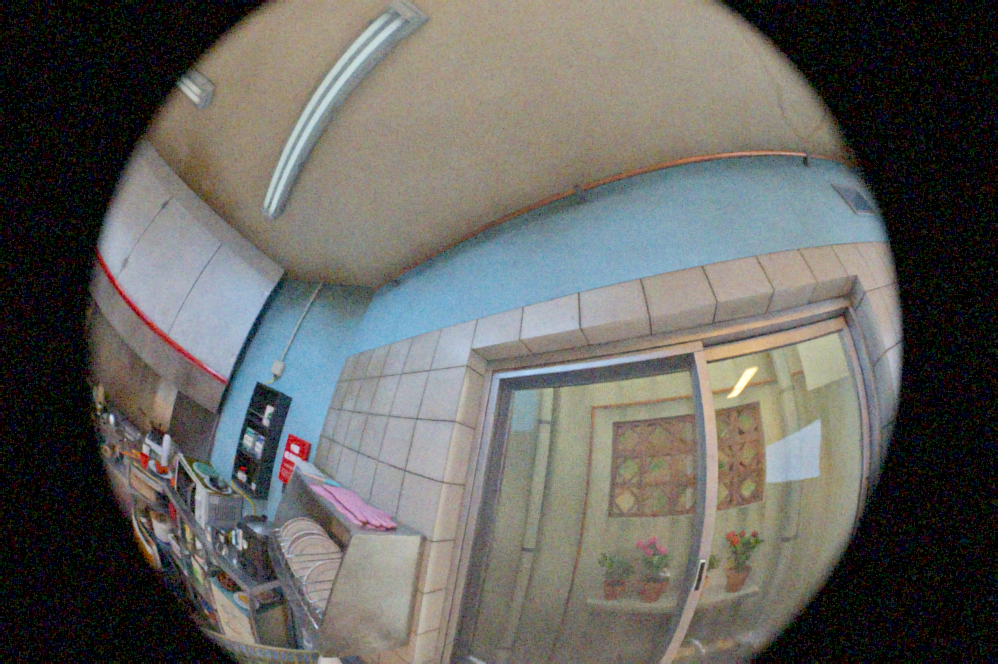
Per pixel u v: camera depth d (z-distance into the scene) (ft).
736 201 1.248
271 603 1.279
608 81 1.330
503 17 0.882
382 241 3.750
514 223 2.942
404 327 3.204
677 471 3.474
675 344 1.466
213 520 1.522
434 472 1.781
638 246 1.711
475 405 2.163
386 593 1.054
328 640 0.515
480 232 2.995
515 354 2.199
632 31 0.709
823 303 0.657
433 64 1.394
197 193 2.092
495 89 1.652
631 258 1.702
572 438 4.993
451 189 2.833
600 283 1.771
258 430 3.206
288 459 2.994
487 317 2.320
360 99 1.673
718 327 1.283
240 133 1.480
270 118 1.510
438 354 2.474
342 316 4.522
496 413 2.256
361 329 4.258
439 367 2.365
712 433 1.055
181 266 2.140
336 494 1.671
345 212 3.223
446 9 0.779
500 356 2.280
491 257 2.818
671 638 0.434
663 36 0.603
